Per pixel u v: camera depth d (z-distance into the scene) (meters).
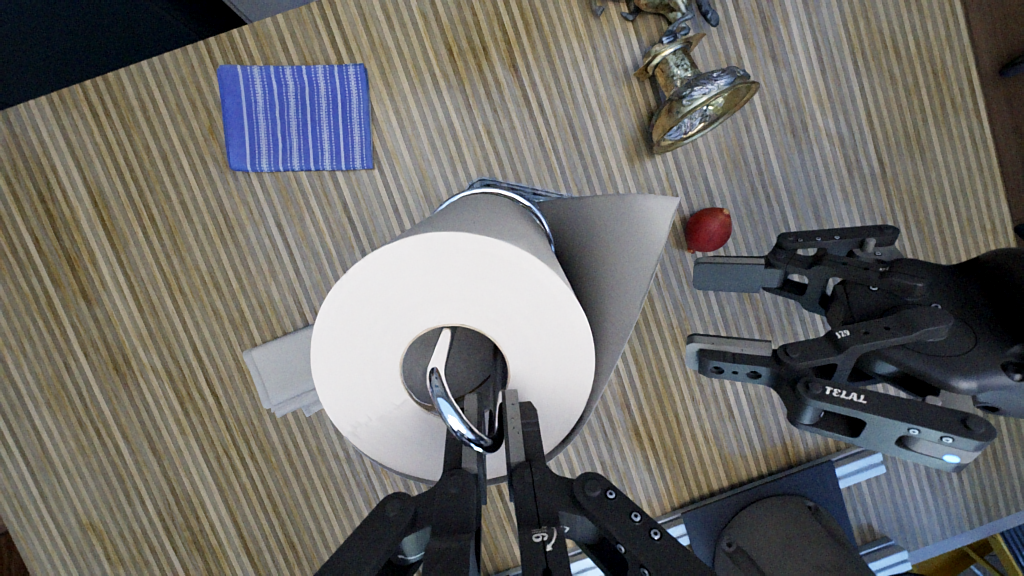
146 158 0.660
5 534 1.214
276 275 0.683
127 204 0.664
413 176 0.679
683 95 0.552
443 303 0.170
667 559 0.104
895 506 0.763
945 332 0.169
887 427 0.154
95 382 0.686
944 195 0.717
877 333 0.173
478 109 0.674
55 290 0.671
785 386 0.180
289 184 0.672
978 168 0.716
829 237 0.230
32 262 0.666
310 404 0.665
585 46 0.672
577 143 0.685
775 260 0.227
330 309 0.170
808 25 0.684
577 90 0.678
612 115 0.683
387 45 0.660
